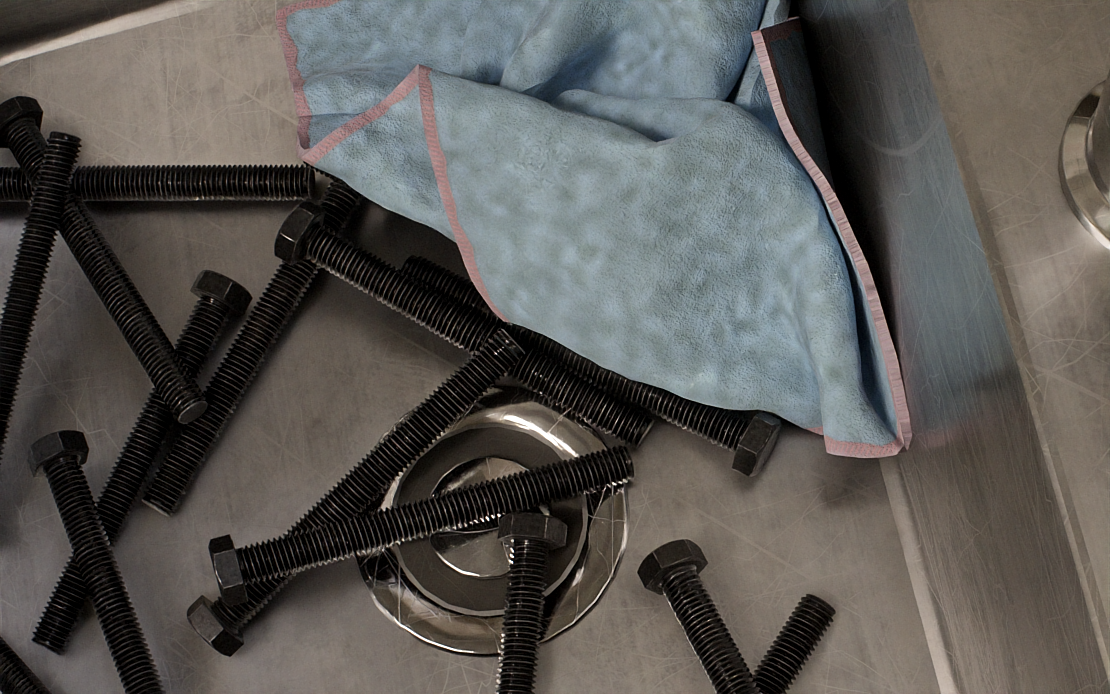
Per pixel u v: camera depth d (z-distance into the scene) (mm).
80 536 625
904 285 598
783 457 662
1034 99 509
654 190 615
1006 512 535
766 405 650
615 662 643
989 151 505
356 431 663
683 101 635
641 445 662
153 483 645
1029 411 491
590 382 668
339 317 674
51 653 641
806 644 634
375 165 634
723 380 644
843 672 643
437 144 623
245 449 661
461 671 641
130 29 704
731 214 629
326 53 696
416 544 652
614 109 642
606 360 639
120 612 621
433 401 637
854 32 589
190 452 648
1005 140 506
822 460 662
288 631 644
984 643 594
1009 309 495
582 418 656
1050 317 493
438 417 636
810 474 660
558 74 654
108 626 619
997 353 509
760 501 658
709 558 652
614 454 649
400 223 683
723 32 642
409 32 695
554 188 618
